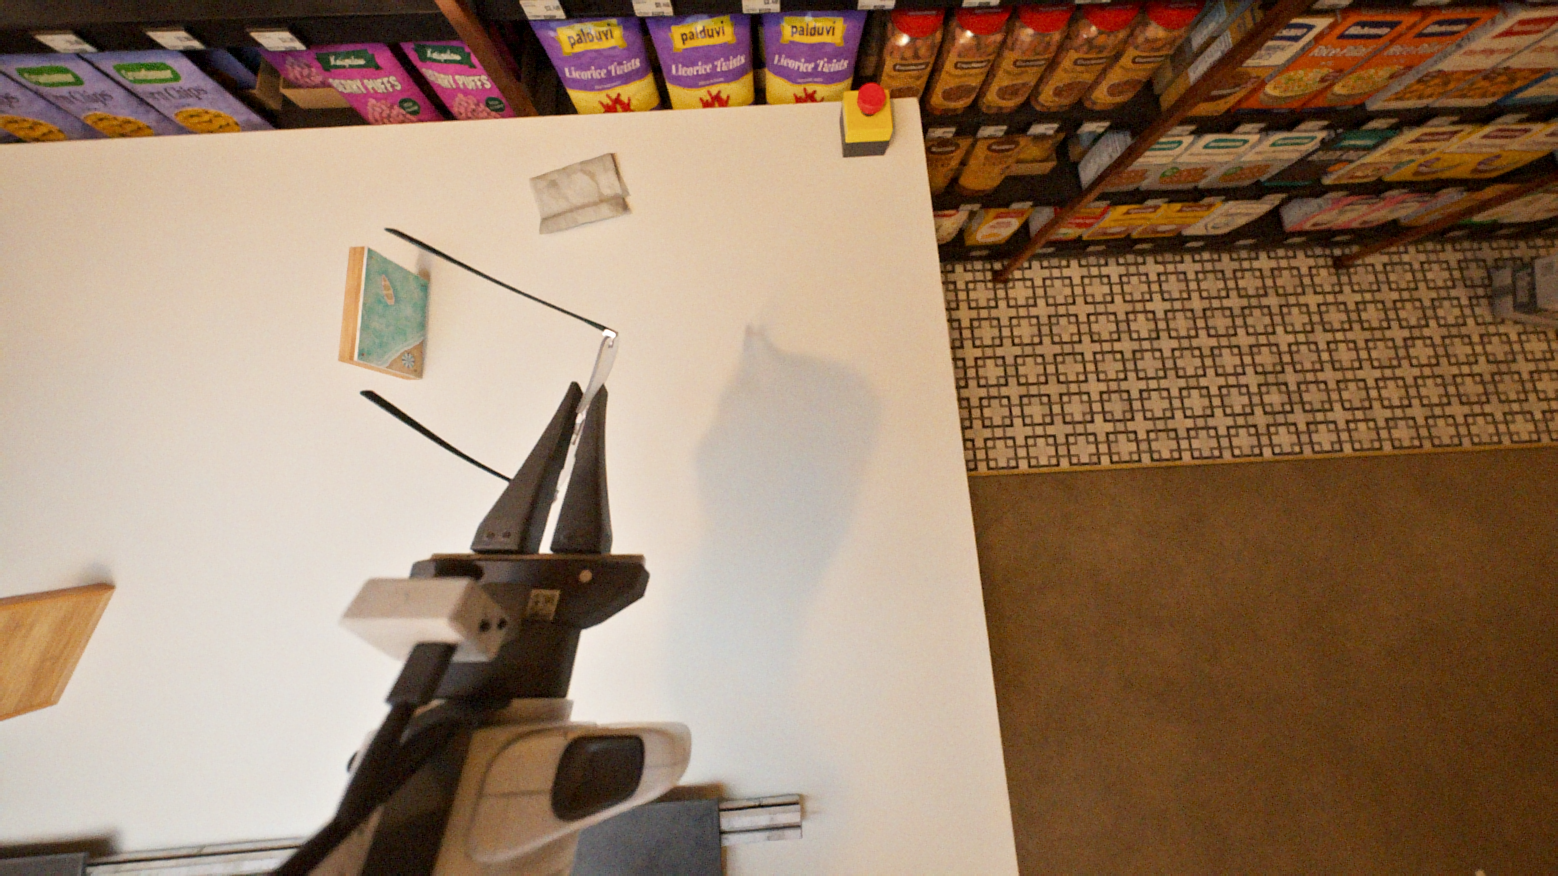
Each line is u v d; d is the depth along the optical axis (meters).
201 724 0.559
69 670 0.562
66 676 0.561
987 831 0.552
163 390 0.623
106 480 0.604
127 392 0.622
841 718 0.569
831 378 0.638
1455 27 0.819
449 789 0.145
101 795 0.546
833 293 0.658
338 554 0.593
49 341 0.632
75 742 0.555
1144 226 1.458
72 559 0.588
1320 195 1.300
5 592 0.580
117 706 0.561
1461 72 0.917
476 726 0.154
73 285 0.645
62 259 0.651
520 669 0.186
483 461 0.614
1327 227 1.513
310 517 0.600
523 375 0.633
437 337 0.640
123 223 0.661
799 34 0.793
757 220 0.674
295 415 0.620
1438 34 0.831
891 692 0.575
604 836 0.514
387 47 0.849
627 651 0.579
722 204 0.677
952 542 0.605
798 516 0.608
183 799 0.547
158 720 0.560
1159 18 0.790
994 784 0.560
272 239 0.660
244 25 0.703
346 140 0.686
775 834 0.522
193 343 0.634
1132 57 0.849
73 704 0.561
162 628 0.576
